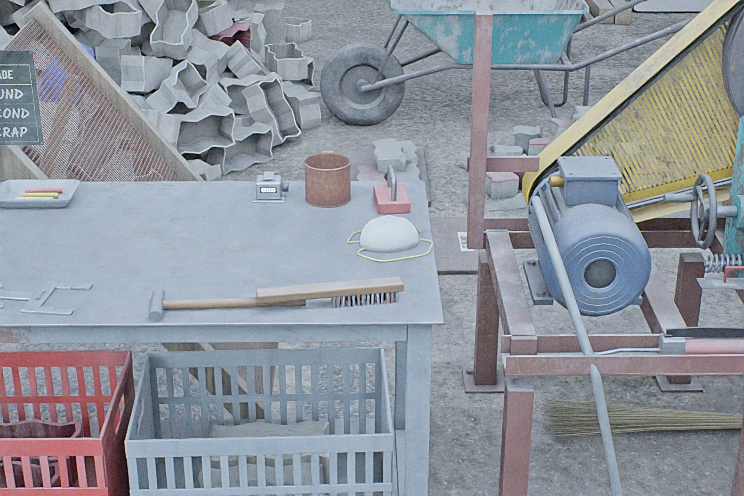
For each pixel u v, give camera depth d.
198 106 4.991
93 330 2.199
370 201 2.680
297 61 5.629
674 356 2.667
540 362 2.669
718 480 3.091
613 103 3.044
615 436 3.269
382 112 5.472
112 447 2.549
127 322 2.177
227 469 2.476
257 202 2.671
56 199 2.623
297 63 5.633
